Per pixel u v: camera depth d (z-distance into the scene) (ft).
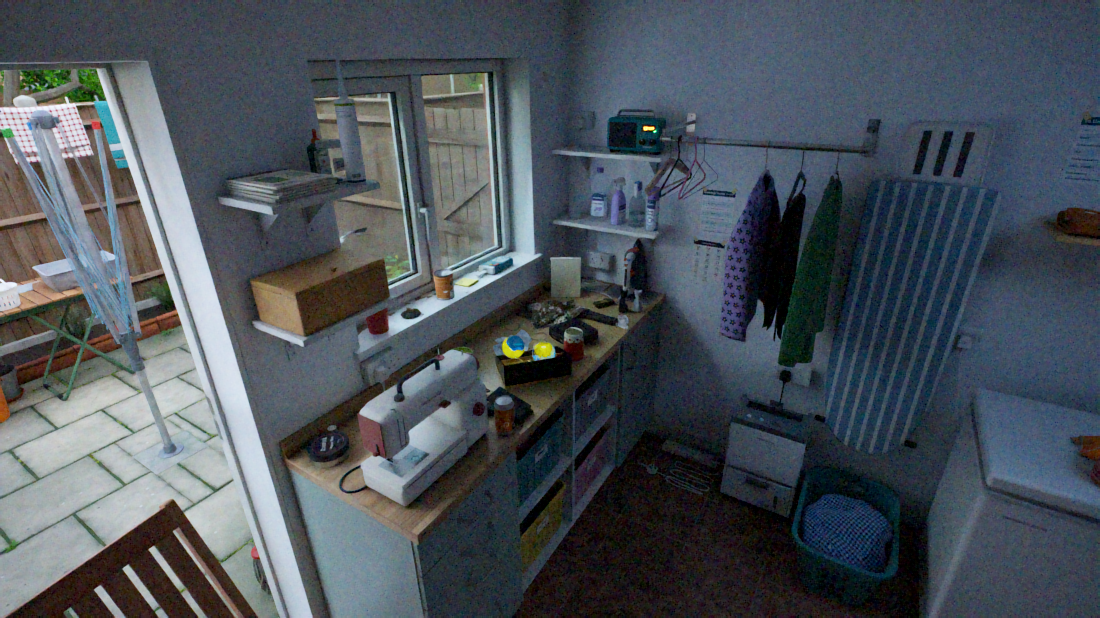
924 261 6.628
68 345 13.452
